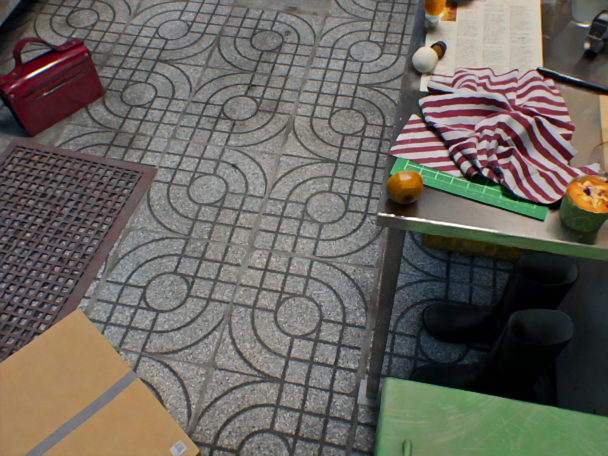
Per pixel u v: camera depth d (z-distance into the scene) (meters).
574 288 1.543
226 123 2.224
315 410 1.581
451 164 0.992
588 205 0.875
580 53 1.146
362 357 1.662
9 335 1.738
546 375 1.615
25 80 2.074
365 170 2.063
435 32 1.202
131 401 1.300
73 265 1.869
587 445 0.941
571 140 1.019
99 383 1.328
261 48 2.471
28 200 2.033
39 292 1.826
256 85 2.340
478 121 1.031
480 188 0.963
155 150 2.156
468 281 1.791
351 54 2.426
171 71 2.407
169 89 2.344
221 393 1.618
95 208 2.009
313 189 2.022
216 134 2.192
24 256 1.897
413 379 1.575
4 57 2.488
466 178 0.975
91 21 2.614
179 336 1.721
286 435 1.546
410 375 1.598
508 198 0.949
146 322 1.752
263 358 1.671
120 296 1.806
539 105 1.050
